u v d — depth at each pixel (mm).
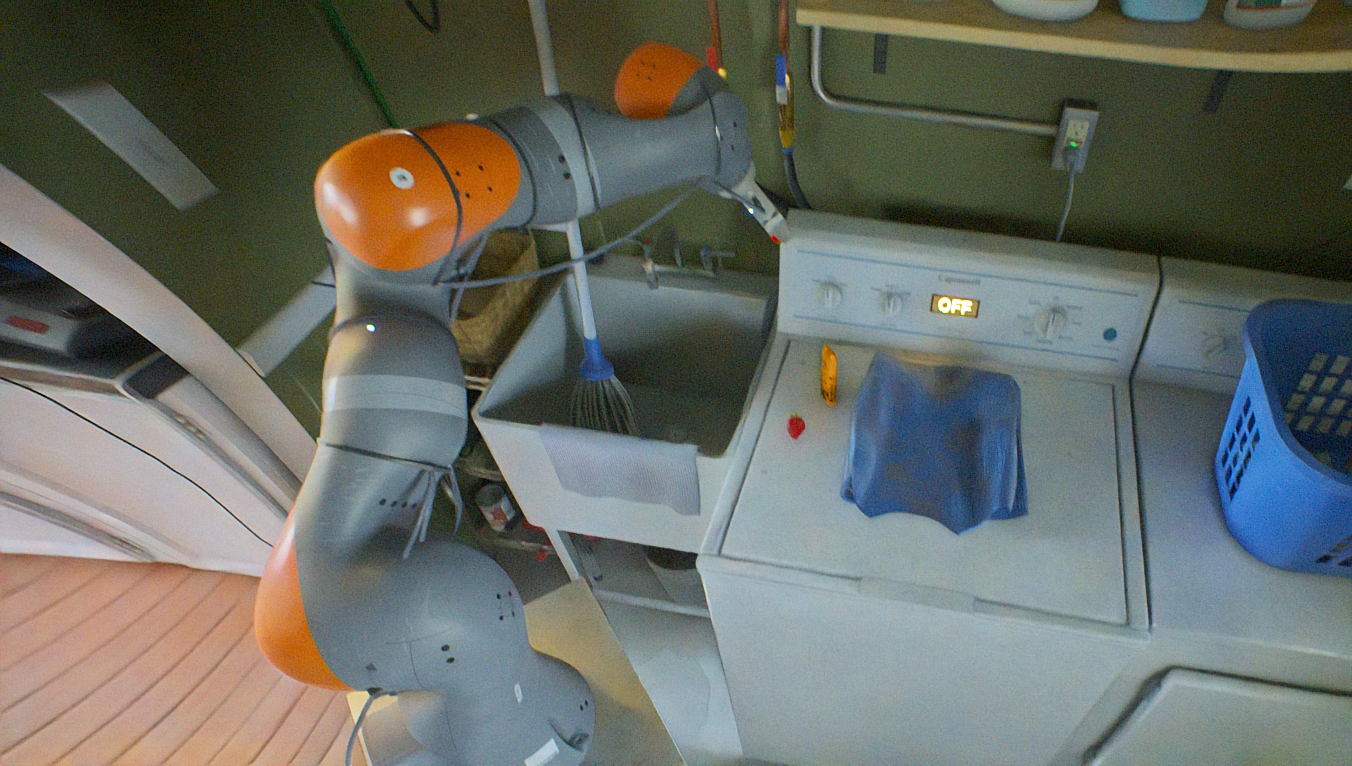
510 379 1449
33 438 1522
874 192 1440
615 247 1654
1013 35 964
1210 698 1152
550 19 1290
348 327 752
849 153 1388
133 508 1719
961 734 1452
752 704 1529
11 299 1317
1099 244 1442
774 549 1117
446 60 1383
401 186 702
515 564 2166
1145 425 1302
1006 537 1143
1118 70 1194
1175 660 1138
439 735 869
